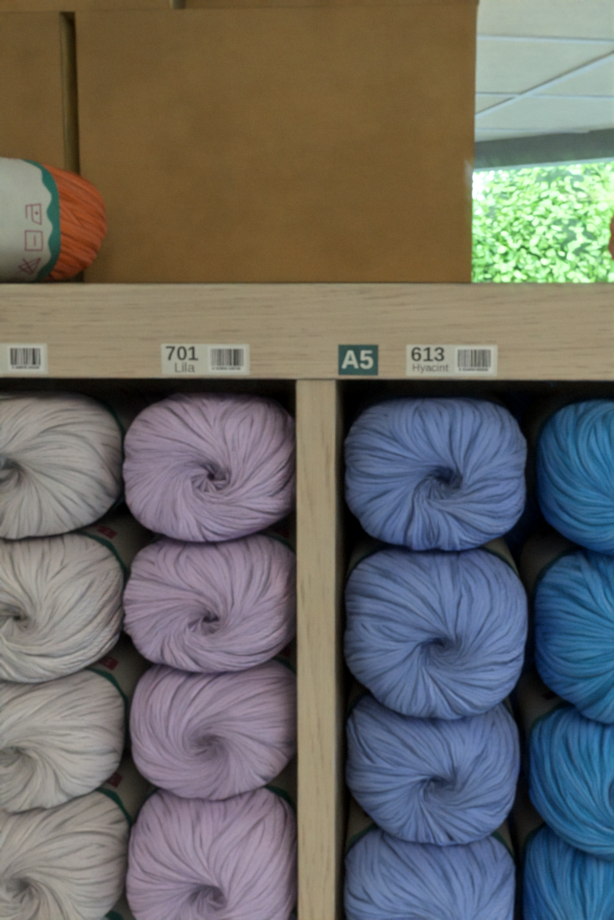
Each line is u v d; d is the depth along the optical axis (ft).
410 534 1.526
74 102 2.255
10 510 1.602
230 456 1.565
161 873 1.623
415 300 1.491
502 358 1.493
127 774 1.887
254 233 2.192
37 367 1.544
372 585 1.570
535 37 6.837
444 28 2.111
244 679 1.685
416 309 1.493
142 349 1.531
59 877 1.657
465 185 2.151
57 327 1.535
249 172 2.175
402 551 1.621
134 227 2.206
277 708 1.660
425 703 1.546
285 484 1.612
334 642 1.583
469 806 1.608
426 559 1.583
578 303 1.474
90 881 1.671
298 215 2.181
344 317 1.502
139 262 2.216
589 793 1.531
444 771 1.607
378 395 1.741
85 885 1.665
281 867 1.671
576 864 1.631
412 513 1.524
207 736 1.648
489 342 1.491
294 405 1.771
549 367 1.490
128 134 2.179
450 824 1.612
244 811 1.686
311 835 1.627
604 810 1.529
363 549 1.716
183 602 1.603
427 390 1.724
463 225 2.163
